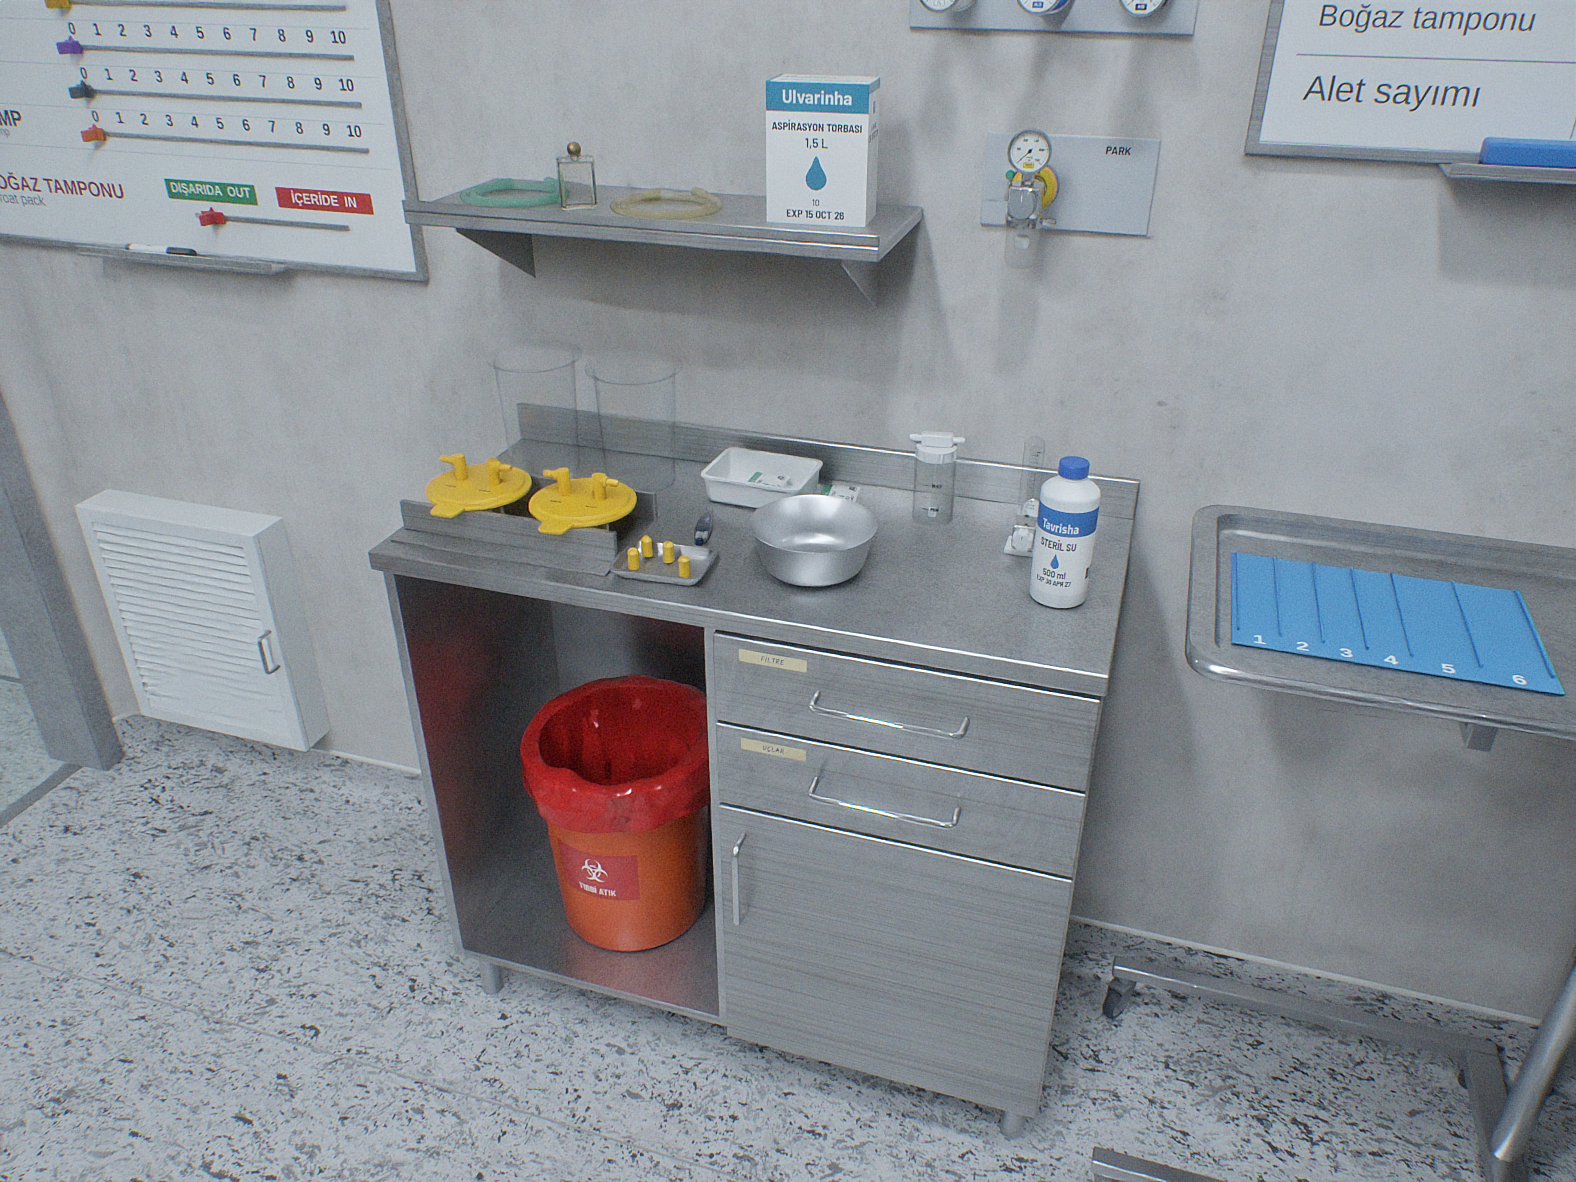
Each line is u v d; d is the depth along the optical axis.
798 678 1.502
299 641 2.367
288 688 2.363
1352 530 1.552
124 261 2.095
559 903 2.110
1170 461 1.681
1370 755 1.797
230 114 1.874
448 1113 1.884
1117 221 1.547
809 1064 1.965
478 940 2.033
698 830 1.962
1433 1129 1.861
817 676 1.492
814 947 1.721
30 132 2.010
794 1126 1.865
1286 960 2.023
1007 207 1.454
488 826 2.038
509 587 1.581
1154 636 1.816
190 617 2.364
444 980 2.120
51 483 2.387
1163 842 1.988
